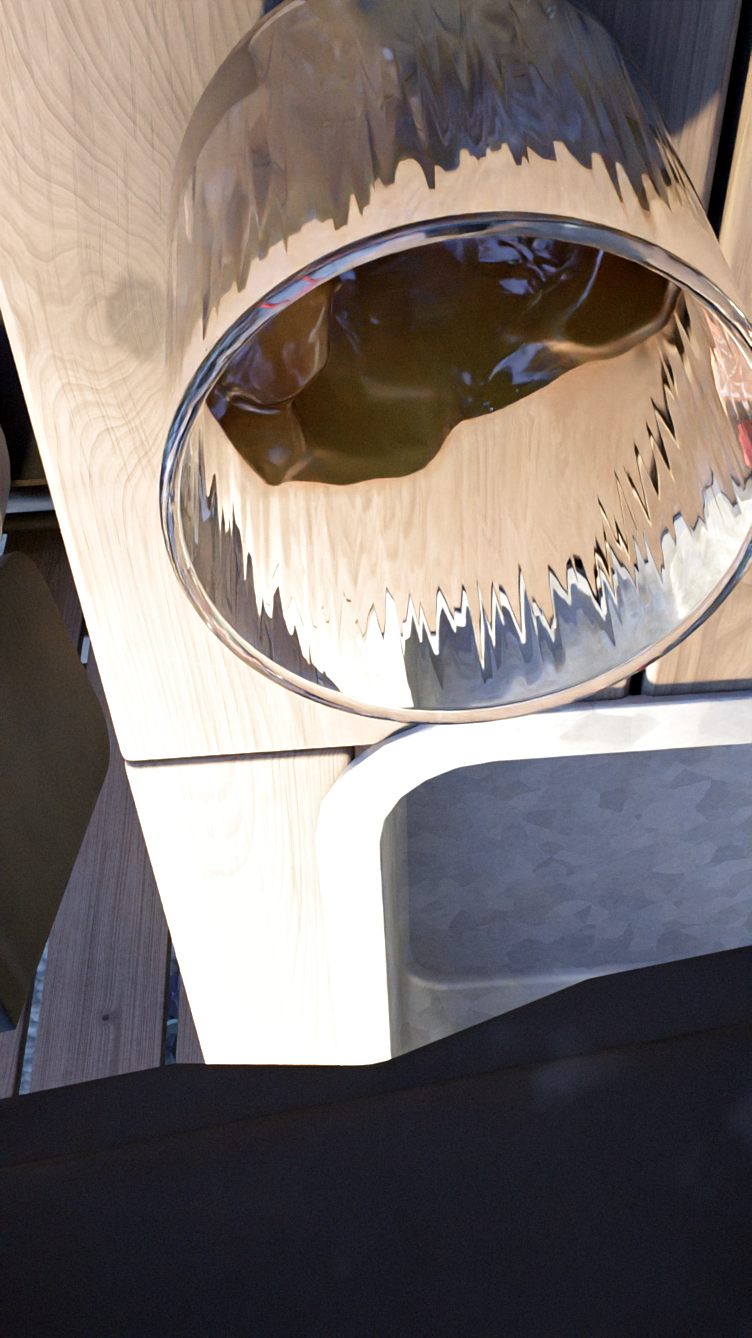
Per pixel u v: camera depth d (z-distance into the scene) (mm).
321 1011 441
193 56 212
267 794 353
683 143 227
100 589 295
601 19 212
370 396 231
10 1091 871
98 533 284
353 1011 436
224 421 204
